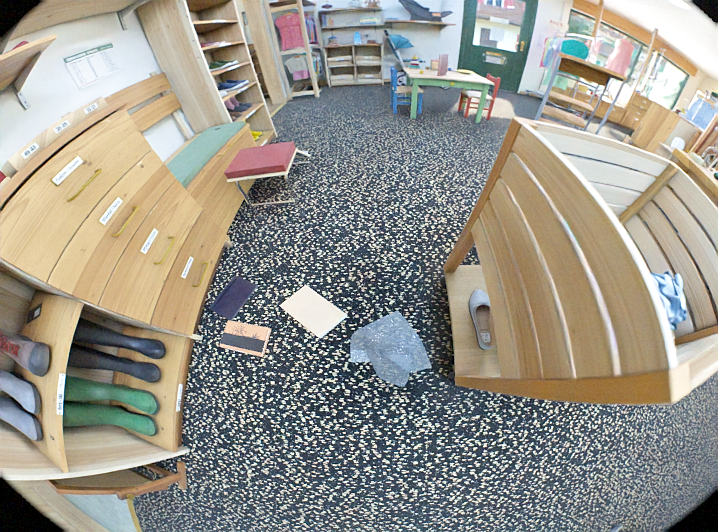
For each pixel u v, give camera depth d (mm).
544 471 441
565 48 1505
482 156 1505
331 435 625
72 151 281
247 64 1142
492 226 471
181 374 674
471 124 1859
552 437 531
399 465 546
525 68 2396
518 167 344
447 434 606
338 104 2279
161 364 687
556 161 247
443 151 1542
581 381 186
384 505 438
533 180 314
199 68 770
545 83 2268
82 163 321
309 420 660
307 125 1931
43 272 254
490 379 421
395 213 1189
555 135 326
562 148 350
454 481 484
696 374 73
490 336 695
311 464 553
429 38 2199
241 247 1111
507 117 2035
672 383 77
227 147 1007
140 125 736
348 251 1065
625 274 158
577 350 210
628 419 479
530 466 471
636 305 141
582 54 1490
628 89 1809
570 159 370
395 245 1073
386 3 1660
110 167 410
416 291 937
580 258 229
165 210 651
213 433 605
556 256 271
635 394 109
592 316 198
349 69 2784
